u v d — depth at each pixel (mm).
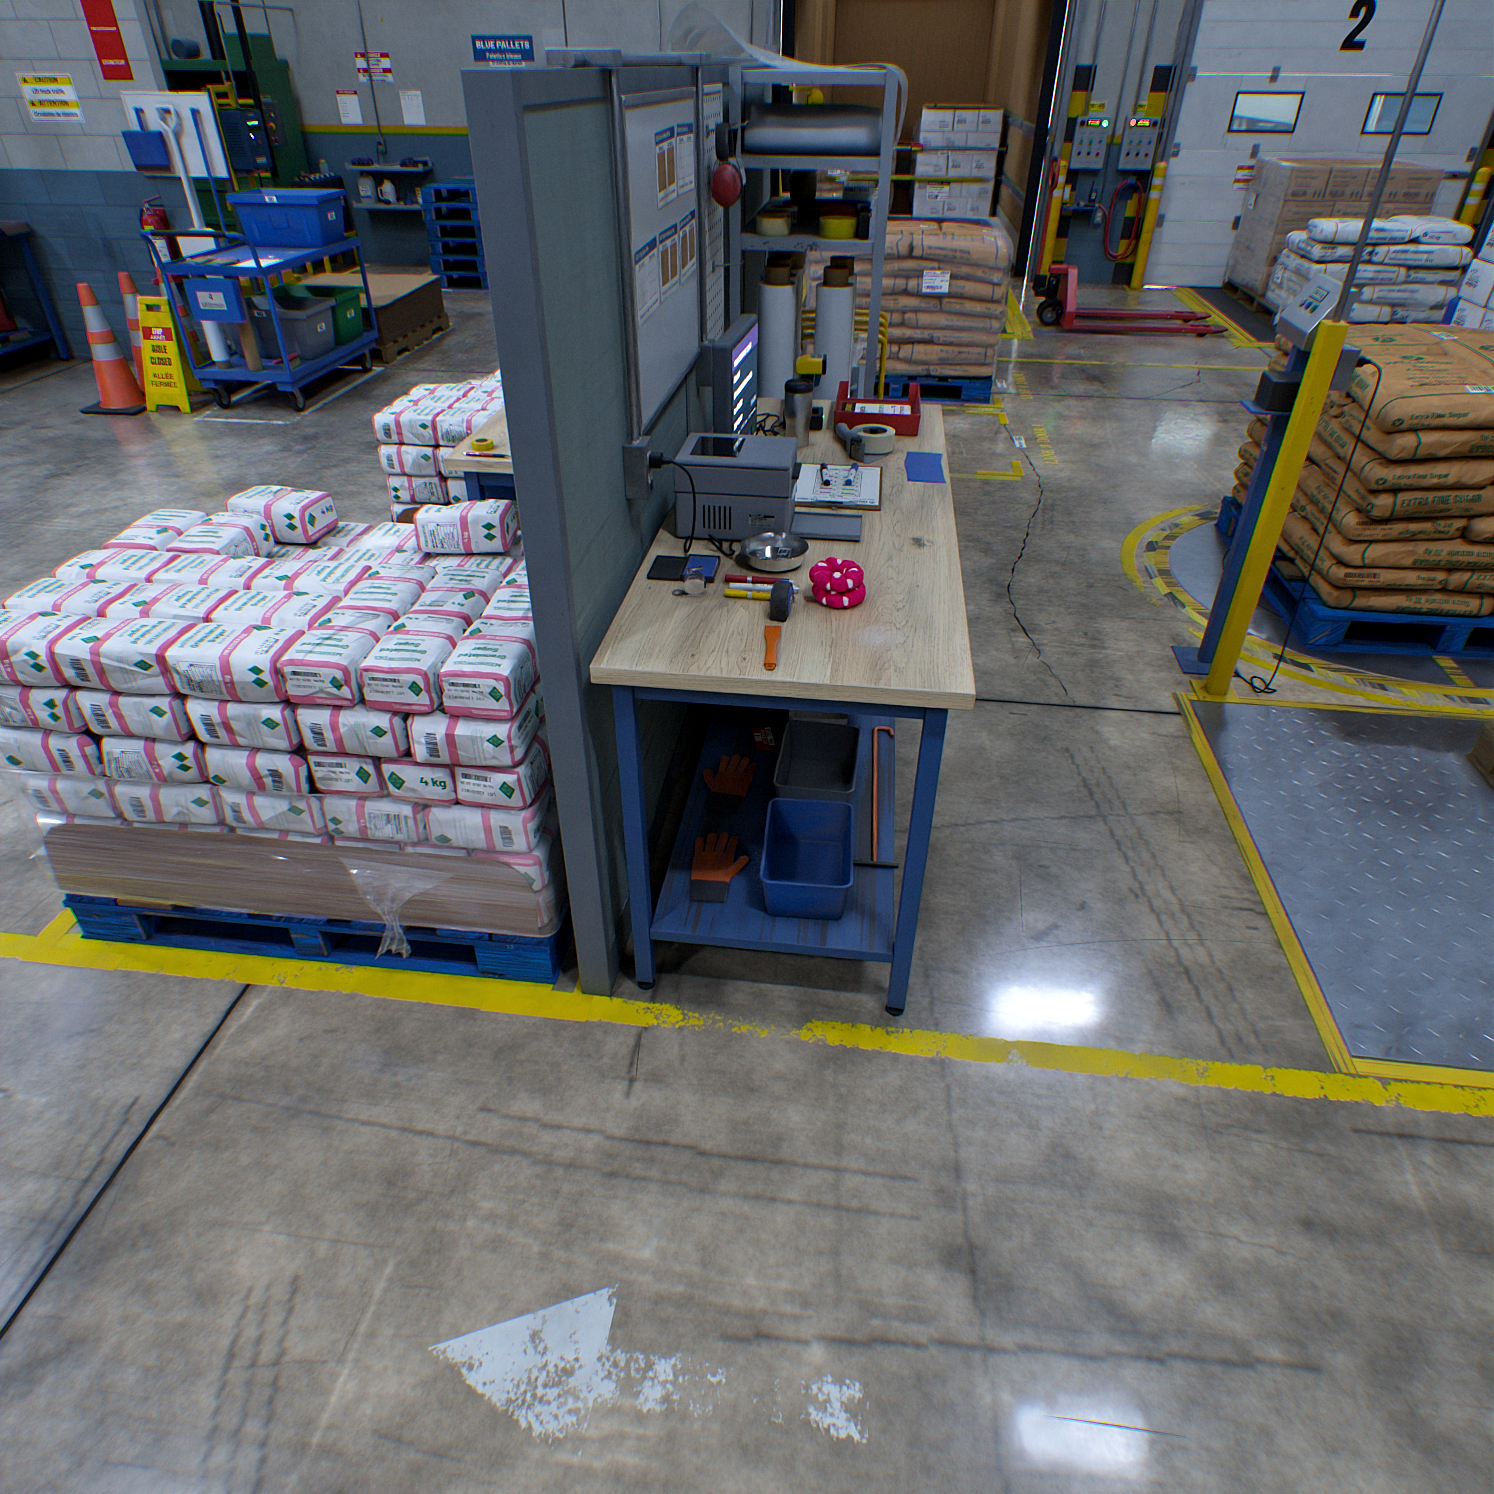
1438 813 2903
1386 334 3831
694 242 2560
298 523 2625
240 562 2310
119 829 2237
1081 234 9641
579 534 1787
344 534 2737
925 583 2102
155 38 9707
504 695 1927
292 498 2653
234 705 2023
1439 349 3667
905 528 2350
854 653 1852
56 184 6551
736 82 2819
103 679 2015
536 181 1431
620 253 1861
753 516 2231
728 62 3080
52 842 2294
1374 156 8928
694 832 2510
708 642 1884
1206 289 9636
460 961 2389
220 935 2456
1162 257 9593
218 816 2214
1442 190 9006
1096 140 9104
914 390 3176
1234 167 9108
